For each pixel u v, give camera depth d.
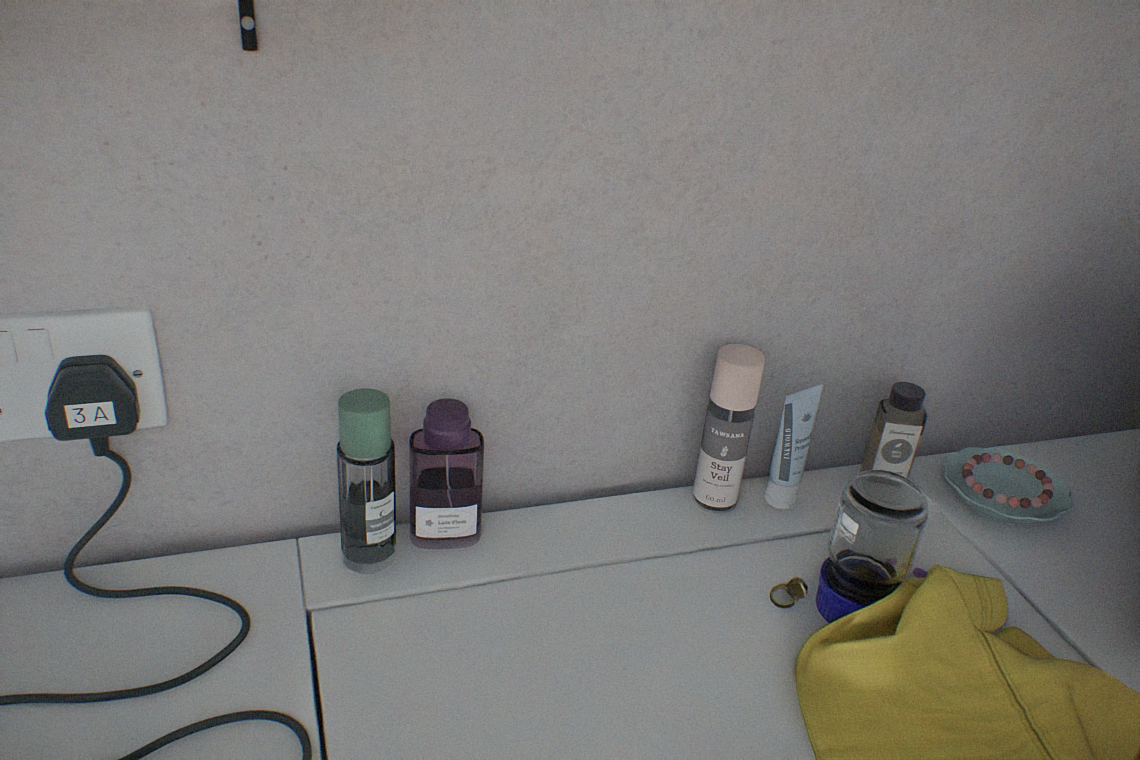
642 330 0.746
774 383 0.813
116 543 0.704
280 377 0.676
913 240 0.781
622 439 0.795
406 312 0.679
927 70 0.706
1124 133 0.789
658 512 0.781
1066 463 0.888
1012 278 0.833
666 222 0.705
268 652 0.628
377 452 0.647
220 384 0.665
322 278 0.649
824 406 0.843
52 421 0.609
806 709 0.613
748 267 0.746
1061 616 0.715
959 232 0.790
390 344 0.688
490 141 0.636
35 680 0.597
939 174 0.756
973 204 0.780
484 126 0.629
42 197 0.574
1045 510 0.815
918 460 0.873
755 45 0.657
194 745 0.566
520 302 0.702
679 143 0.676
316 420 0.702
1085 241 0.836
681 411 0.799
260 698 0.597
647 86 0.649
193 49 0.558
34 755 0.554
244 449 0.696
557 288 0.706
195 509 0.709
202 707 0.589
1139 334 0.915
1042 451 0.902
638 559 0.735
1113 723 0.614
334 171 0.615
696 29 0.639
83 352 0.617
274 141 0.596
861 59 0.686
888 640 0.632
